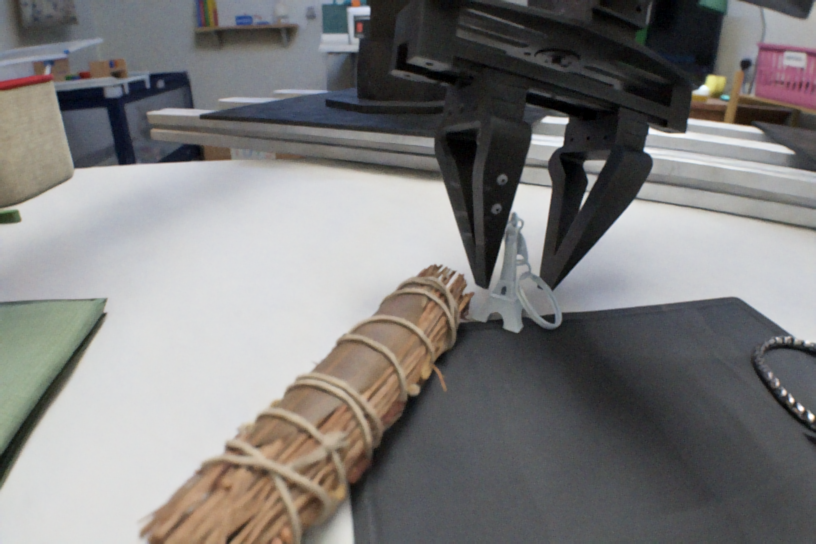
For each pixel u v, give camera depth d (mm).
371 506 129
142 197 389
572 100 193
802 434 148
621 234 321
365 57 553
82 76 2258
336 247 295
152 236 310
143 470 137
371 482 136
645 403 166
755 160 454
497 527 123
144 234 313
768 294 244
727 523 119
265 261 275
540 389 174
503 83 176
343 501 131
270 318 219
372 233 317
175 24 2980
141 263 271
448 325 182
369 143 491
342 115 507
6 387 148
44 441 144
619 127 200
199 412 162
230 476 106
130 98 2234
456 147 211
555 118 551
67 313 197
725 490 130
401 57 184
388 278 257
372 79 555
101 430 151
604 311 226
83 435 148
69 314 196
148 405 164
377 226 329
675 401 167
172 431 153
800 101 1282
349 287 247
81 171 479
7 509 118
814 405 161
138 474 136
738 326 213
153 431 152
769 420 156
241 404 166
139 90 2338
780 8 121
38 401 157
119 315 218
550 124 530
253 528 97
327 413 124
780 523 118
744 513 122
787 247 306
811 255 295
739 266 277
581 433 154
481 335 206
